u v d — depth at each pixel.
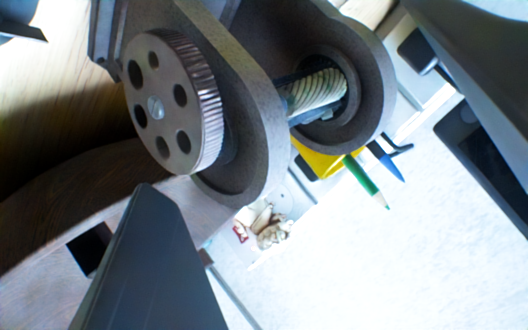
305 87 0.144
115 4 0.151
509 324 0.451
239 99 0.120
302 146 0.330
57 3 0.139
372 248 0.553
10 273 0.137
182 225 0.097
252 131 0.121
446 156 0.462
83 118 0.209
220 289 0.785
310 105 0.146
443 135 0.255
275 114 0.116
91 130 0.223
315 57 0.172
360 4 0.326
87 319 0.068
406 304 0.537
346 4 0.309
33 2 0.109
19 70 0.152
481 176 0.245
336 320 0.621
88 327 0.067
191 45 0.116
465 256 0.471
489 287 0.459
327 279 0.614
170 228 0.093
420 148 0.480
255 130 0.116
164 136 0.136
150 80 0.129
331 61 0.167
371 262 0.559
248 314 0.693
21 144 0.189
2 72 0.147
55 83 0.173
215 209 0.344
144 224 0.088
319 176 0.333
